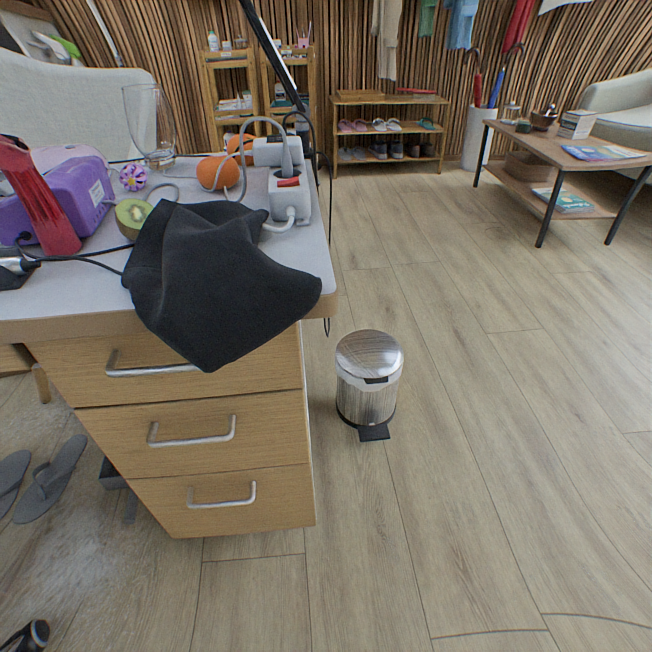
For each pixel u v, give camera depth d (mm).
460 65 2591
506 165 2393
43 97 1076
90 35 2293
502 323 1515
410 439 1122
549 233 2102
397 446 1104
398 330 1489
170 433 562
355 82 2611
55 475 991
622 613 808
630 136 2309
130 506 886
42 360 442
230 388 512
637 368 1317
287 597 813
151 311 368
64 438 1121
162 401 521
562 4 2423
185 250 379
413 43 2474
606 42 2647
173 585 828
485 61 2587
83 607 811
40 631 764
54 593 834
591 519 927
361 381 1000
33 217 420
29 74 1057
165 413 531
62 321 374
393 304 1616
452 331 1482
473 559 866
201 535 818
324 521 946
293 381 518
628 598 825
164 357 462
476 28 2459
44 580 853
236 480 672
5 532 932
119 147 1141
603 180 2791
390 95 2645
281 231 475
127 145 1135
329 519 949
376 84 2629
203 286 372
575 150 1815
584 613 797
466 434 1132
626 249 1977
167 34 2299
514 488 999
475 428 1147
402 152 2708
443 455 1081
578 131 1993
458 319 1537
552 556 864
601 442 1093
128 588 825
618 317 1538
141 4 2225
